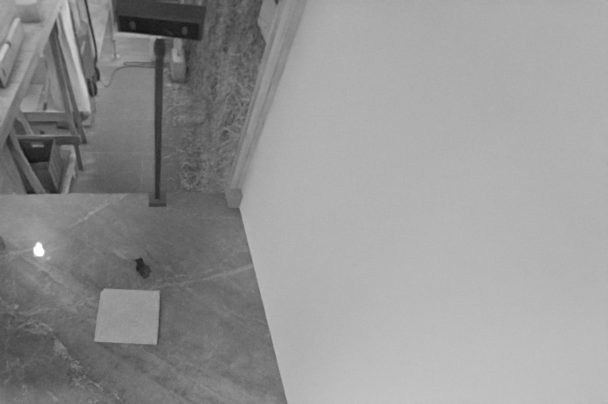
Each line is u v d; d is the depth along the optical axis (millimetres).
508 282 186
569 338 160
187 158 2087
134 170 2022
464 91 209
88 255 643
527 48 174
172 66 2556
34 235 668
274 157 519
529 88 173
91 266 629
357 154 316
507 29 183
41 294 593
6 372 514
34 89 2515
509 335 187
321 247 386
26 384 505
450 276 222
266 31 984
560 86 161
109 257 641
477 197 202
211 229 687
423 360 246
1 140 888
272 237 537
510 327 186
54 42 1461
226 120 1613
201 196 741
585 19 151
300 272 442
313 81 393
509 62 183
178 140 2199
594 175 149
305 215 423
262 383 513
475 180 203
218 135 1715
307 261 421
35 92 2491
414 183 250
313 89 394
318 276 395
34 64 1133
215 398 499
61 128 2248
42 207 712
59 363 524
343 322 347
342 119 338
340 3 336
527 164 175
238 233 682
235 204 710
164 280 615
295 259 456
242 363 530
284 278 495
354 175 321
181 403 494
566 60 158
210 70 1988
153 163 2062
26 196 730
